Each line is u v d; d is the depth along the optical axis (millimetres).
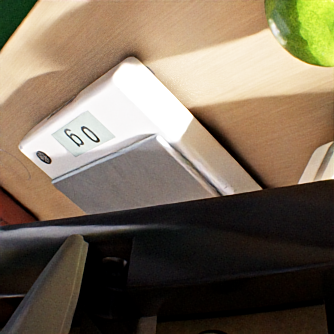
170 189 374
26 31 377
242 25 272
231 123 344
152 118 327
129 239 81
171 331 77
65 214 655
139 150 353
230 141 360
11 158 600
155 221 81
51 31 362
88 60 368
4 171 650
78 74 389
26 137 459
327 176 229
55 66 396
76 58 374
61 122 391
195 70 320
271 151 345
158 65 334
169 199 387
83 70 381
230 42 286
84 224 86
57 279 62
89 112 357
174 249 76
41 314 55
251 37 275
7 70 439
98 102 342
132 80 319
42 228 88
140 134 347
